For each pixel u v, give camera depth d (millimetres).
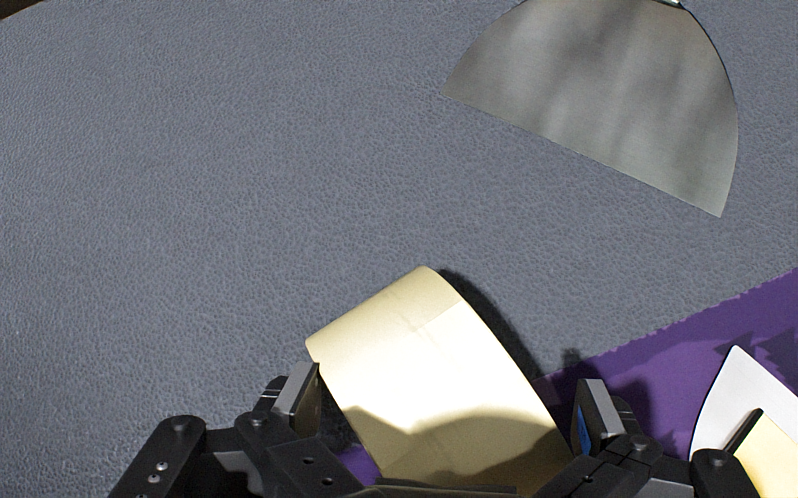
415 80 346
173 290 322
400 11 361
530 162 326
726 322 292
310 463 144
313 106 347
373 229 323
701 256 304
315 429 207
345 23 362
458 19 356
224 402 303
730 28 341
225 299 318
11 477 300
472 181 326
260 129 346
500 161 328
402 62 350
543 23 345
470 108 338
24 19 388
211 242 328
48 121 361
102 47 374
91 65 370
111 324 320
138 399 307
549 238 313
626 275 304
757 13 343
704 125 321
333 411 298
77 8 386
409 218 323
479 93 340
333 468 140
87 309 323
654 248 307
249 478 166
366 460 289
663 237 308
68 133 357
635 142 323
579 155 325
